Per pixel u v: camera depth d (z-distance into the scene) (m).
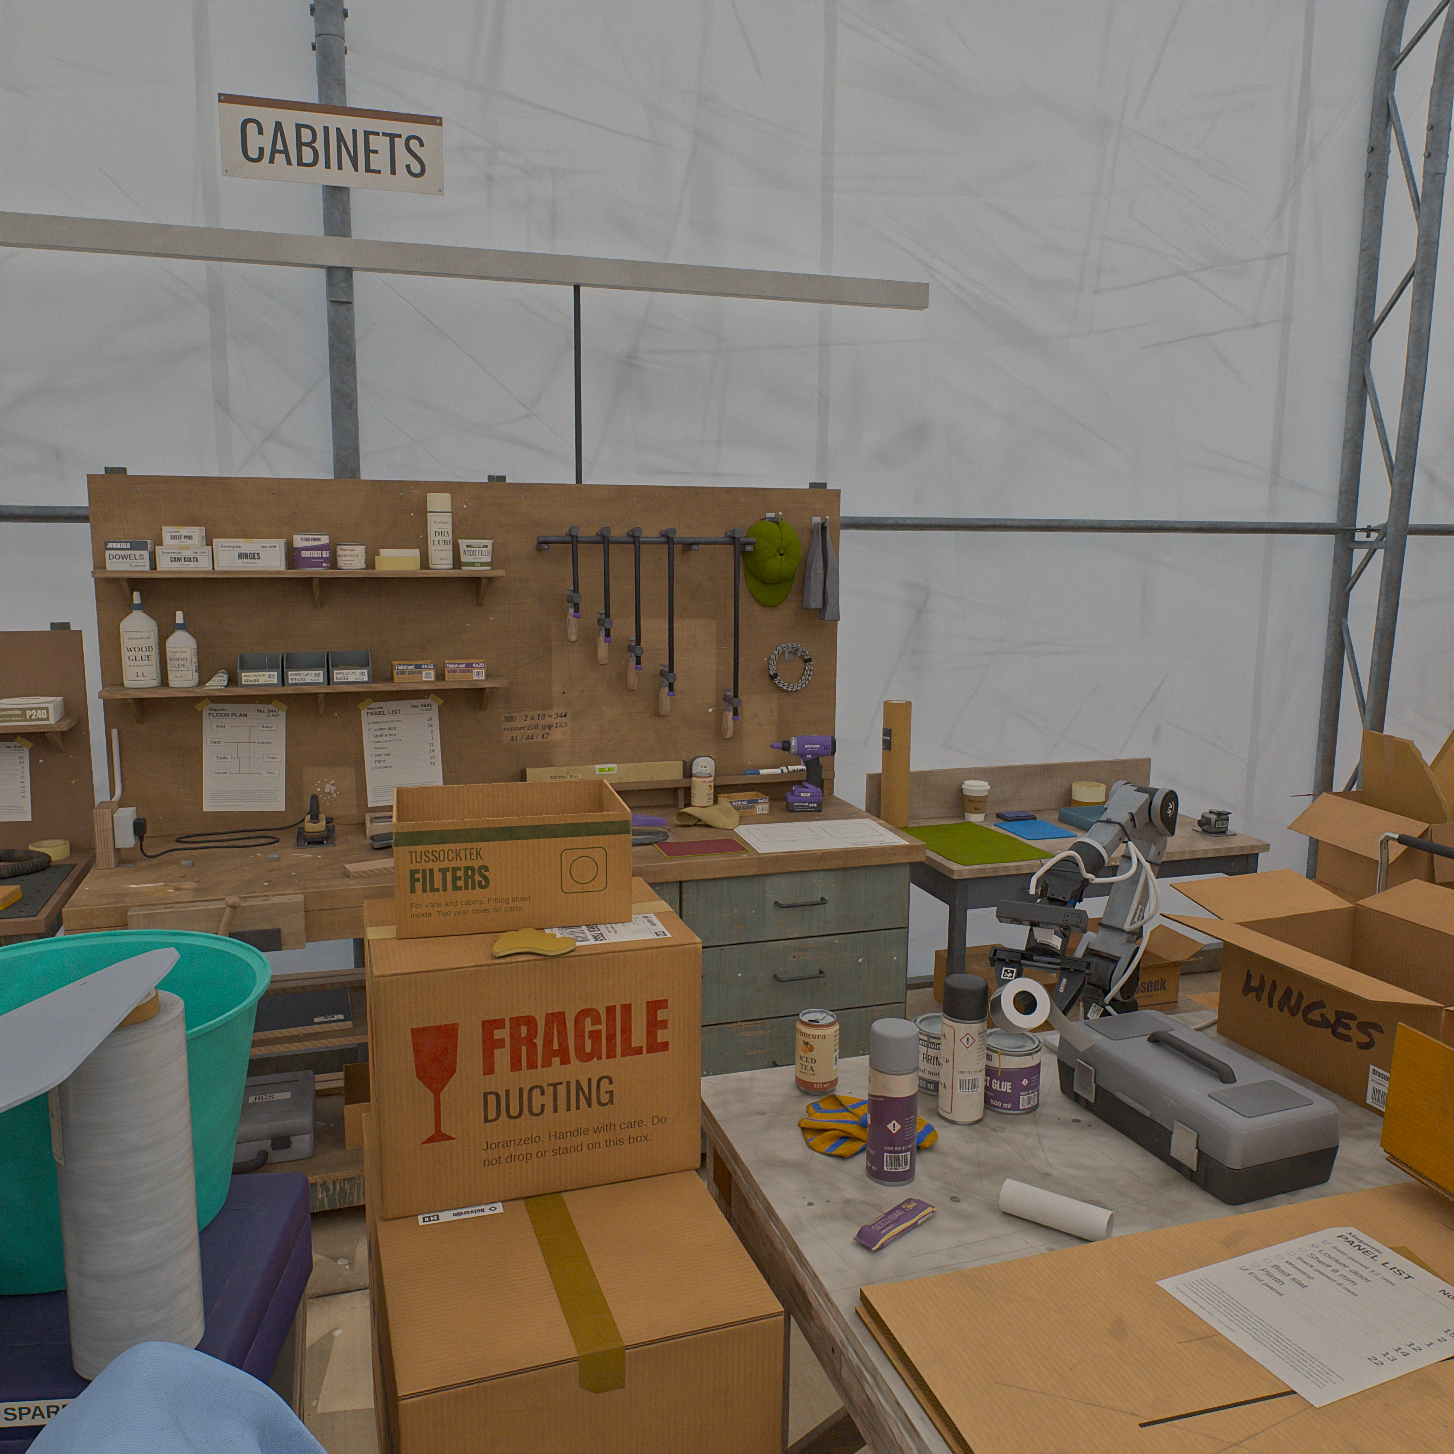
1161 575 4.535
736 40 3.768
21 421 3.340
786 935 3.179
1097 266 4.260
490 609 3.423
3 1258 1.057
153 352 3.411
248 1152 2.949
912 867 3.656
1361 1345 1.221
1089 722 4.536
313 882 2.828
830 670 3.767
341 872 2.914
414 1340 1.224
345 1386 2.439
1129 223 4.273
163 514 3.133
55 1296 1.076
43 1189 1.041
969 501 4.249
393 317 3.587
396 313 3.588
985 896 3.412
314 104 3.120
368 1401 2.397
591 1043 1.485
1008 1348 1.214
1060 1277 1.330
